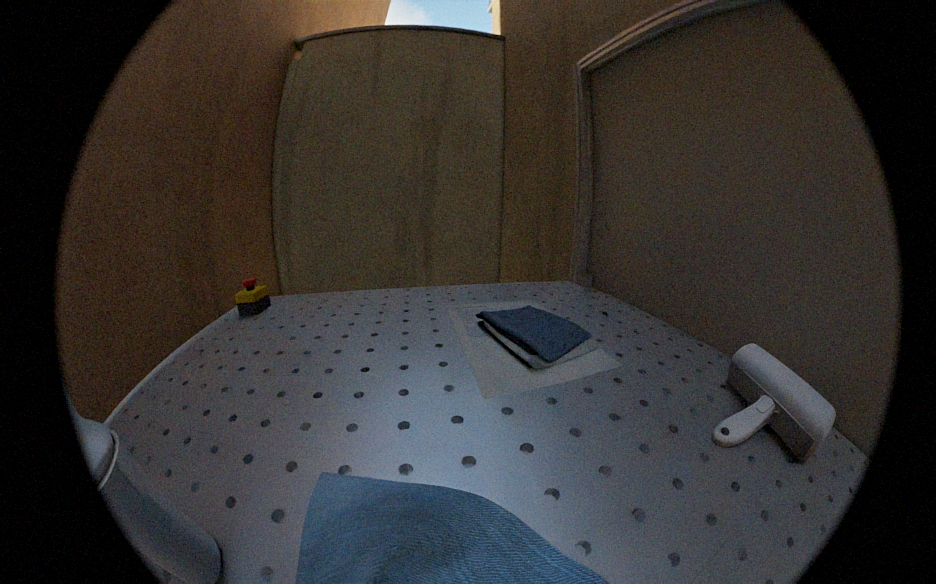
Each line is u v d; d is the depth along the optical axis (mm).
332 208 1451
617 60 397
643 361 307
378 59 1145
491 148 1613
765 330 210
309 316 430
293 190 1315
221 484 81
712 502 85
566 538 102
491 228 1812
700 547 56
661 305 459
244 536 55
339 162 1361
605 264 643
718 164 261
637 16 318
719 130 231
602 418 212
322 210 1433
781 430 93
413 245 1699
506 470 163
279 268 1447
